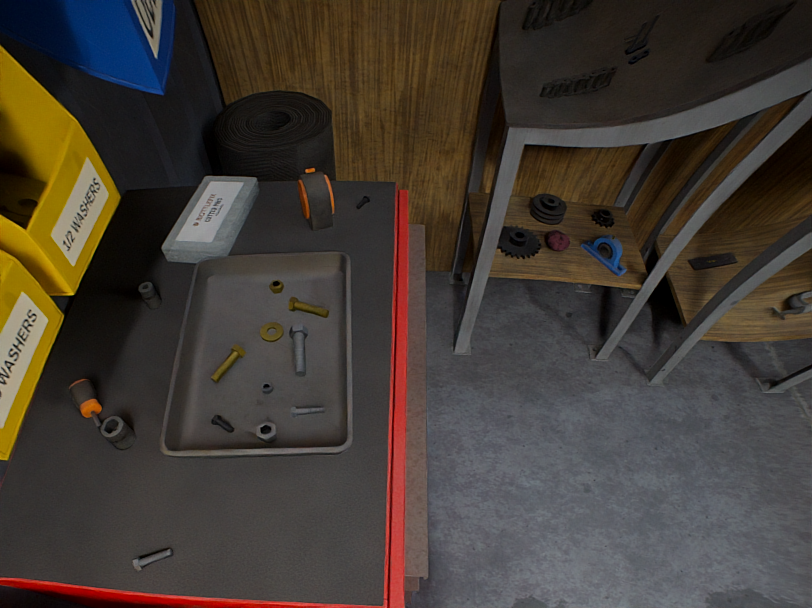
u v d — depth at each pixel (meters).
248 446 0.595
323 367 0.645
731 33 0.953
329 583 0.525
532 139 0.987
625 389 1.685
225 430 0.605
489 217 1.204
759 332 1.423
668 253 1.243
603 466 1.558
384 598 0.522
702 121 0.975
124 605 0.680
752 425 1.618
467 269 1.914
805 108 1.003
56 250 0.356
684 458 1.566
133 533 0.551
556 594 1.386
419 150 1.440
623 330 1.573
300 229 0.765
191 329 0.647
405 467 0.649
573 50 1.039
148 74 0.508
